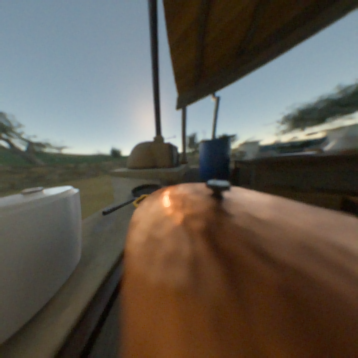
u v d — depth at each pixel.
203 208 0.107
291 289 0.055
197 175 2.006
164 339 0.051
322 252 0.072
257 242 0.071
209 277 0.057
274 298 0.052
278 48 1.477
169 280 0.061
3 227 0.140
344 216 0.111
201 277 0.058
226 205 0.110
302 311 0.051
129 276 0.071
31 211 0.148
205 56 1.564
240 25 1.399
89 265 0.214
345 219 0.105
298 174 1.410
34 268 0.163
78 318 0.165
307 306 0.052
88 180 4.408
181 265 0.064
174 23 1.299
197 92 1.829
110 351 0.236
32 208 0.148
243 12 1.332
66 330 0.159
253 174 1.097
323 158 0.882
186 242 0.073
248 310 0.050
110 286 0.184
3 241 0.142
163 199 0.144
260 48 1.475
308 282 0.058
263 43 1.465
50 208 0.159
